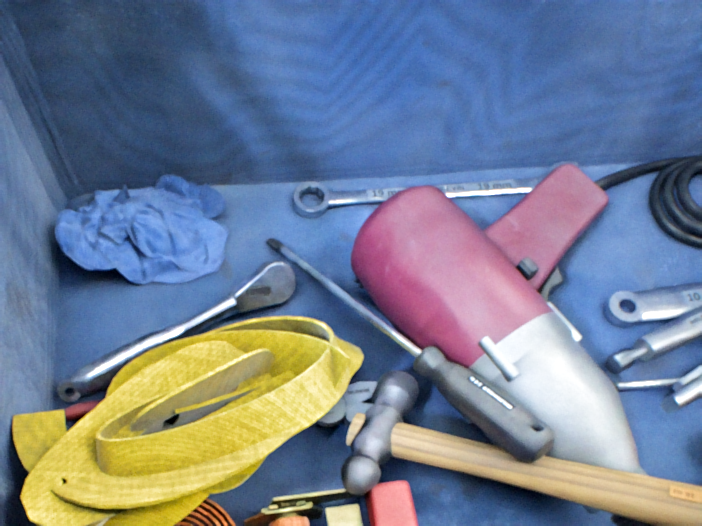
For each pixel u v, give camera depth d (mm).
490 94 462
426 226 404
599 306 483
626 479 350
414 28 410
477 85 453
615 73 455
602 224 508
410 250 406
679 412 455
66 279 489
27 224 445
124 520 359
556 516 430
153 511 364
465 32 416
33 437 362
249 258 496
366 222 428
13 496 374
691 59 450
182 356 390
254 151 493
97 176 503
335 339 393
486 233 438
